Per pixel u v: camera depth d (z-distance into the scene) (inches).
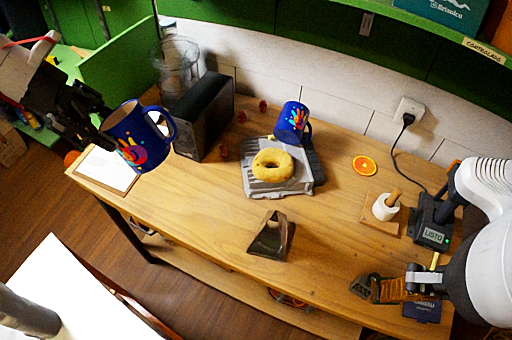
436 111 29.00
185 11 34.39
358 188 31.15
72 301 27.81
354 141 35.49
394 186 31.27
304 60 33.00
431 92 27.73
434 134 31.25
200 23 35.37
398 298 14.65
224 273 50.79
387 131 34.67
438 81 26.07
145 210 29.48
